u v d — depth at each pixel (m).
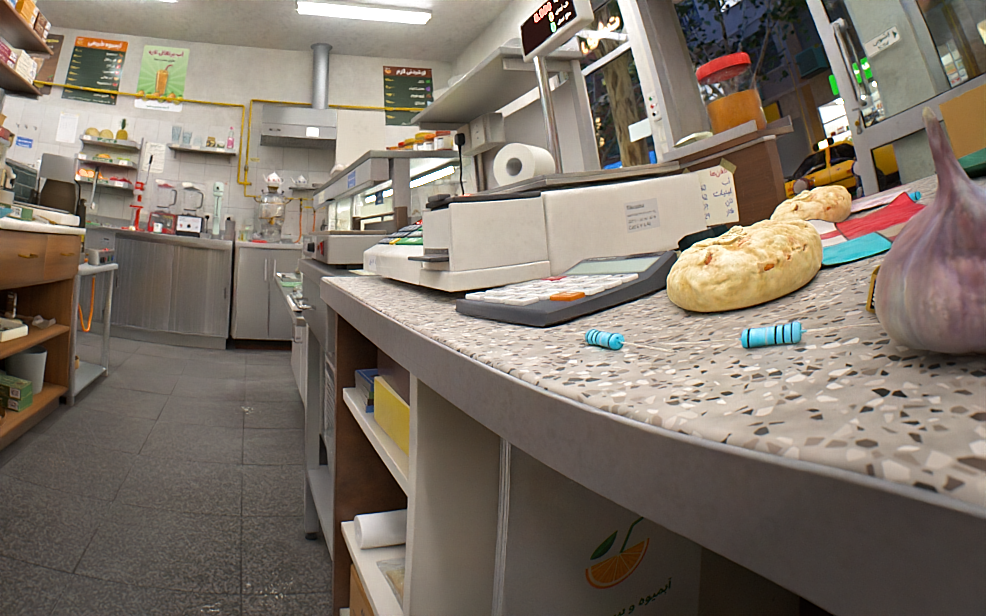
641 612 0.131
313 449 0.884
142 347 2.616
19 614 0.261
